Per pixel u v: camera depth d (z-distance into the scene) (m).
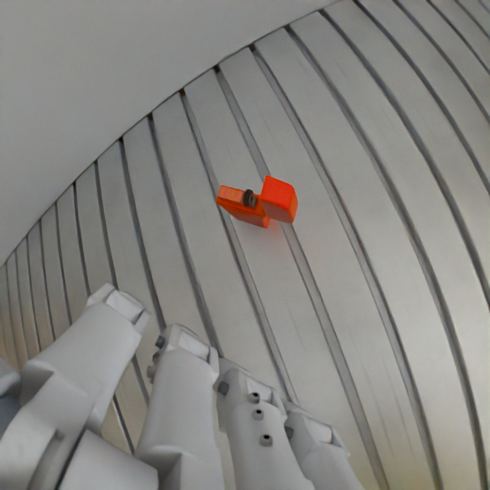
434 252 0.216
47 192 0.353
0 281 0.415
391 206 0.235
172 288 0.285
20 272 0.388
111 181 0.340
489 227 0.199
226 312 0.264
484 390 0.175
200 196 0.293
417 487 0.177
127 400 0.280
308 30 0.293
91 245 0.333
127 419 0.276
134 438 0.270
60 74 0.224
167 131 0.324
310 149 0.279
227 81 0.311
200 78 0.325
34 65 0.195
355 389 0.218
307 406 0.227
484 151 0.210
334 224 0.248
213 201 0.288
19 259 0.395
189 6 0.236
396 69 0.252
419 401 0.198
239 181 0.283
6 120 0.219
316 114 0.271
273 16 0.286
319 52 0.283
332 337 0.243
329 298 0.239
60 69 0.219
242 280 0.265
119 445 0.274
